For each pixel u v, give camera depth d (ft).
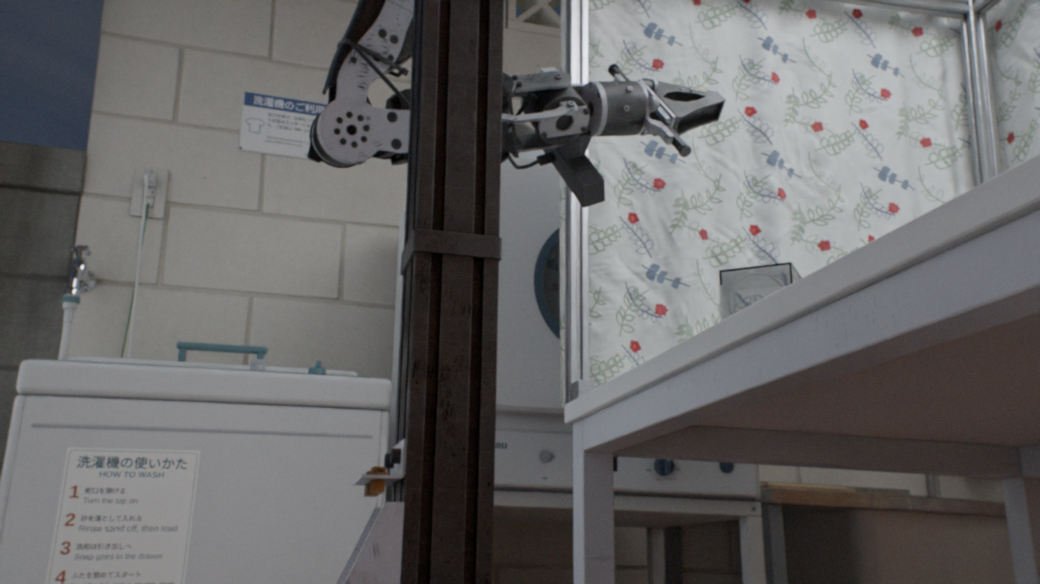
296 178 8.116
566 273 5.035
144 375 5.458
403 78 8.603
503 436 5.996
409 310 2.336
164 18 8.158
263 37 8.345
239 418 5.546
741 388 3.183
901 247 2.400
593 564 4.542
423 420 2.215
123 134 7.833
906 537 6.912
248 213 7.953
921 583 6.867
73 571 5.155
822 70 5.842
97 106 7.836
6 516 5.145
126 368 5.447
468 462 2.249
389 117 3.103
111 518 5.257
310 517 5.516
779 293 2.931
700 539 8.280
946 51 6.180
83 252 7.317
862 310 2.586
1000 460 5.234
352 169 8.266
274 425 5.586
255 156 8.070
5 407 7.141
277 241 7.942
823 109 5.771
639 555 8.104
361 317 7.970
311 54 8.429
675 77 5.596
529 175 6.360
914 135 5.952
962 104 6.095
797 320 2.887
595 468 4.659
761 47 5.791
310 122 8.257
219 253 7.797
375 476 2.164
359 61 3.082
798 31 5.901
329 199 8.146
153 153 7.857
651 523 7.328
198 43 8.181
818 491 6.691
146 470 5.355
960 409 4.278
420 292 2.288
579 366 4.880
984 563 7.027
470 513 2.222
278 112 8.204
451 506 2.185
